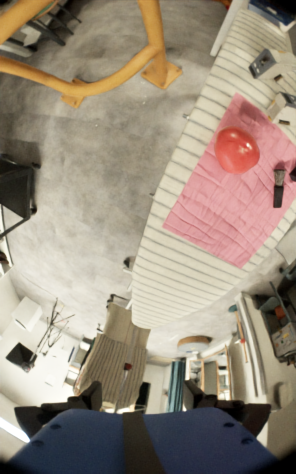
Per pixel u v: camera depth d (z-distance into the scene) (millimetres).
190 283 404
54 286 2126
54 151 1115
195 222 315
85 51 603
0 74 593
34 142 1084
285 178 221
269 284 1409
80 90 543
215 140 207
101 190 1236
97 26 425
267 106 161
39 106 896
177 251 360
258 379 628
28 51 466
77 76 749
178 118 867
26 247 1816
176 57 598
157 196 308
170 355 2851
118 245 1480
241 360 1522
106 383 728
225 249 333
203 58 557
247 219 287
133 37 517
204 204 293
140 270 410
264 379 579
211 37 404
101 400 84
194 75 662
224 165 215
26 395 1389
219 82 167
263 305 1225
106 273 1708
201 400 59
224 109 194
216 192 276
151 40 324
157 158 1041
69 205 1359
